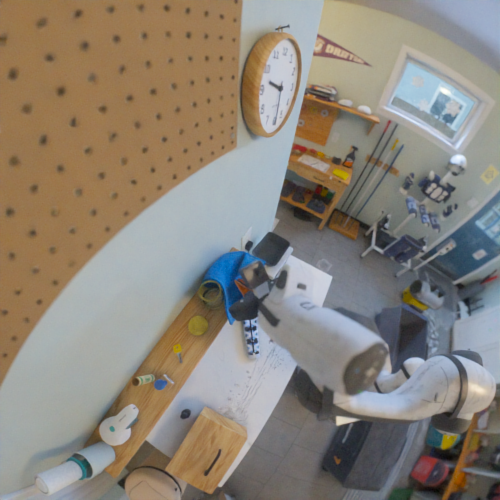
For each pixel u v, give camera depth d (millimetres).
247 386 573
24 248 74
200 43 109
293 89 323
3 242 56
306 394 209
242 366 615
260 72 196
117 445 220
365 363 133
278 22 173
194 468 311
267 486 725
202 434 387
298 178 2374
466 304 1635
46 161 69
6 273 62
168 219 254
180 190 247
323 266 1949
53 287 107
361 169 1800
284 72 253
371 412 181
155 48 84
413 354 1192
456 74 556
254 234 762
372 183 1842
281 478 774
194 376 574
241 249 686
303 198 2188
